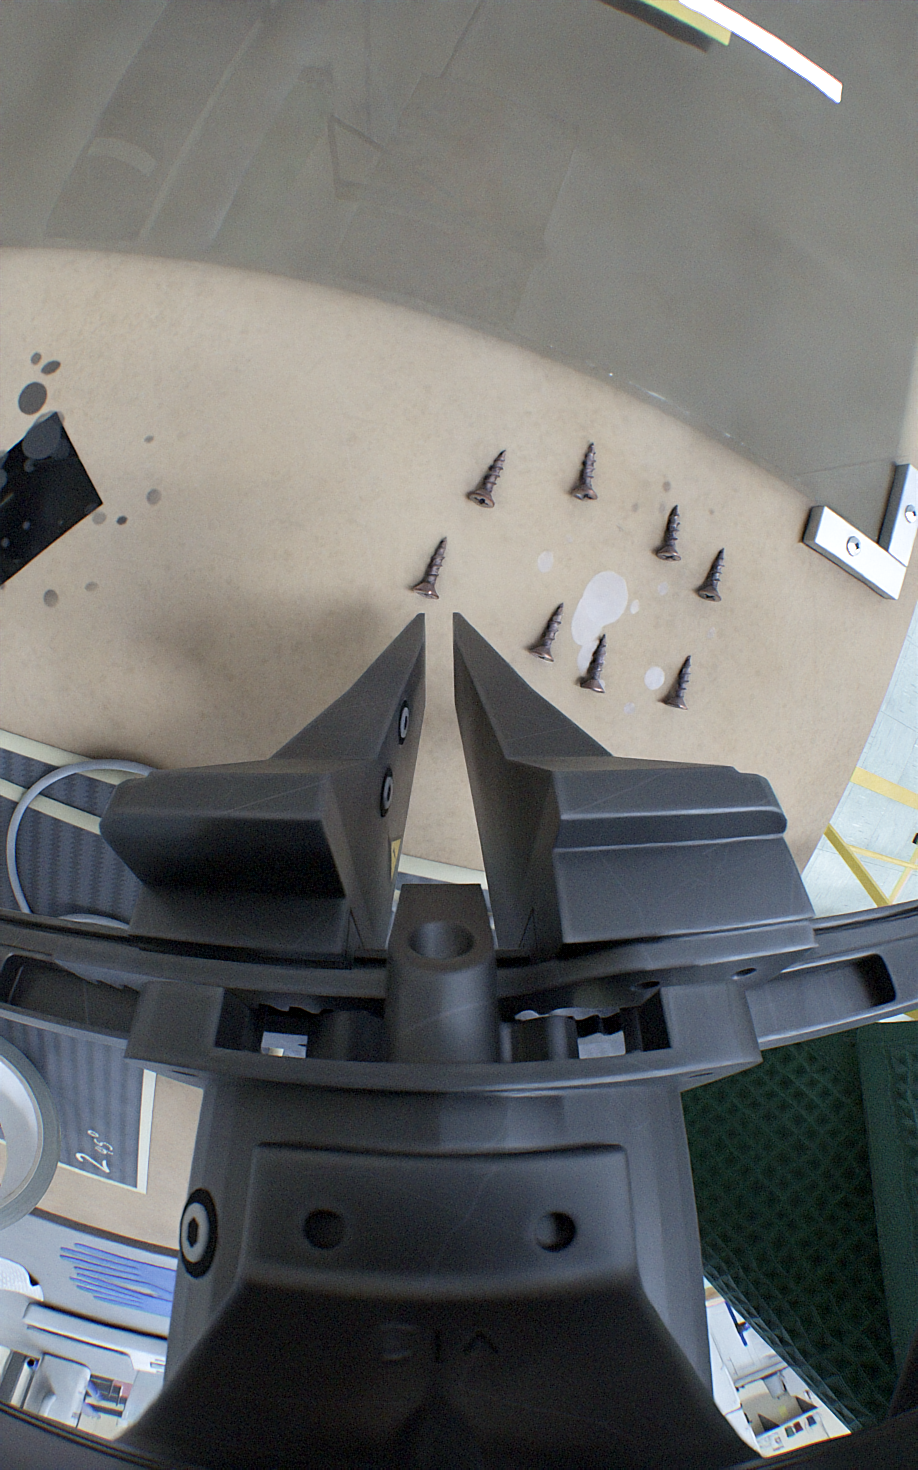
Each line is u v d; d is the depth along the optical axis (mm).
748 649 167
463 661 102
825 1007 56
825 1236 76
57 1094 210
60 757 160
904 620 169
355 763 68
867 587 164
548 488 148
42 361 123
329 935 59
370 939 82
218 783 54
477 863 182
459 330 132
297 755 77
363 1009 55
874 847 1336
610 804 50
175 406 133
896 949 57
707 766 53
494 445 144
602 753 75
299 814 51
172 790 54
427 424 141
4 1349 665
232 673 157
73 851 170
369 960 66
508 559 154
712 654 167
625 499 150
